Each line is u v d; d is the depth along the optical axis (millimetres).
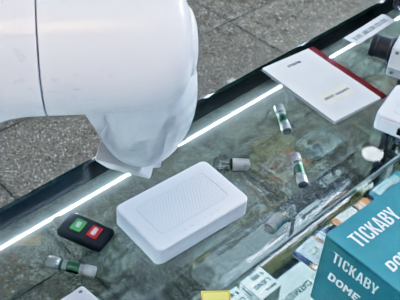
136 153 593
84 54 370
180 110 549
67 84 376
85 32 369
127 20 373
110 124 557
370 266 659
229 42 2803
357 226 695
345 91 1017
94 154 2284
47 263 756
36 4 382
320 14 2994
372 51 1061
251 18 2944
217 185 832
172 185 828
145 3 377
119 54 373
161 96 394
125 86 382
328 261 700
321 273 718
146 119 536
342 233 688
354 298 694
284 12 2992
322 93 1011
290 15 2976
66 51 368
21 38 365
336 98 1004
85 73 374
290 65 1059
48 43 367
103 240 782
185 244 781
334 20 2963
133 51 374
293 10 3008
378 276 653
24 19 366
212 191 824
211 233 806
